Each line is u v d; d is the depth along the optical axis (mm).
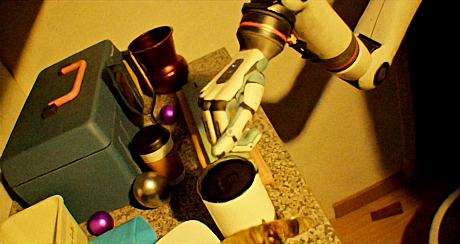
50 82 814
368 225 1486
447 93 1870
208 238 543
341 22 578
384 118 1355
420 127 1771
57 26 943
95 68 775
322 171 1417
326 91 1236
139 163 744
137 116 862
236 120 423
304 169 1390
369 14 702
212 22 1035
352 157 1417
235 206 487
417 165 1610
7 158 616
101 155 630
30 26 925
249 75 445
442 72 2003
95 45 889
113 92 750
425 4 2483
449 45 2157
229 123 426
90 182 658
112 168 650
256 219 511
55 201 637
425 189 1508
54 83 799
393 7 667
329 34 556
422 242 1339
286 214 574
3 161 615
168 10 992
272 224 395
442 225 1093
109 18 966
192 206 654
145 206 661
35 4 901
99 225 643
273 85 1180
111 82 767
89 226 701
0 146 791
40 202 636
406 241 1369
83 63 789
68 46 977
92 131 610
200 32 1042
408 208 1474
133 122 810
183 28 1026
